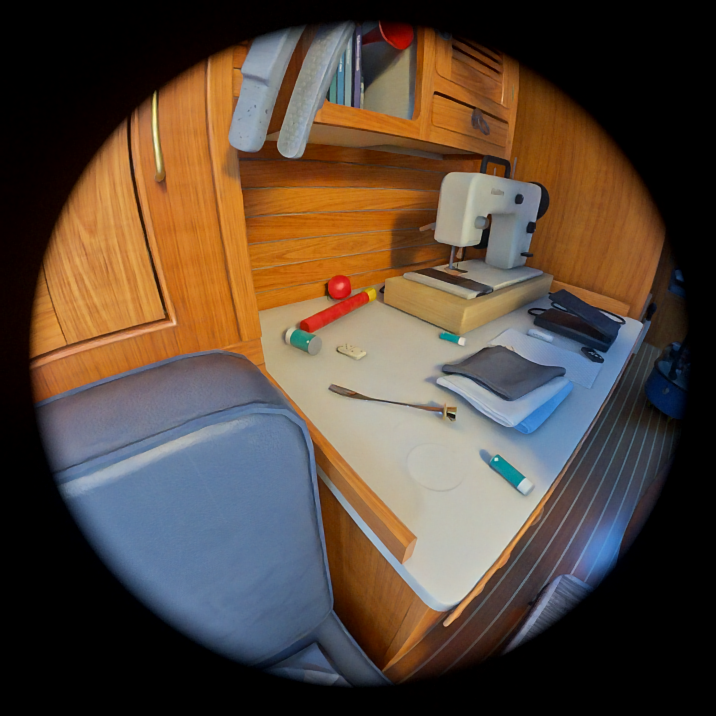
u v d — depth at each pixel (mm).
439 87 465
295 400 385
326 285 727
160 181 155
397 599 296
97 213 140
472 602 742
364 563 341
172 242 174
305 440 198
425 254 963
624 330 621
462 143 560
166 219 166
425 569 212
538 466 298
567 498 1027
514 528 240
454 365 432
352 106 426
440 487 278
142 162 144
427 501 265
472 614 713
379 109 541
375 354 494
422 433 340
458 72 473
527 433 334
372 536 243
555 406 365
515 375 399
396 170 747
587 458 1192
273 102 135
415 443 327
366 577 355
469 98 518
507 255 724
